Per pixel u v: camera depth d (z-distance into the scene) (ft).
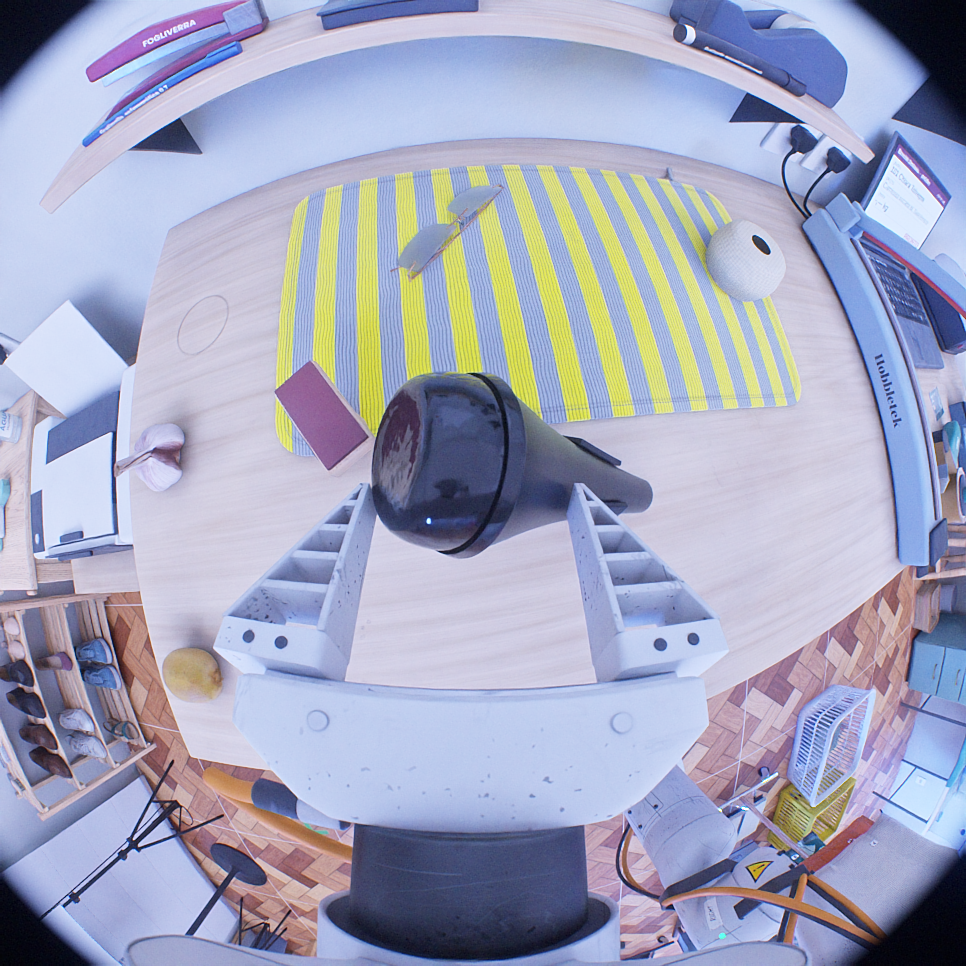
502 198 0.937
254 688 0.262
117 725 2.903
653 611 0.398
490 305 0.891
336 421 0.623
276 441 0.859
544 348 0.880
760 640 0.823
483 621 0.824
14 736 1.202
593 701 0.264
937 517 0.668
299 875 3.064
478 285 0.897
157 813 2.760
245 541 0.831
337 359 0.868
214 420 0.862
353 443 0.620
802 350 0.929
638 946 2.784
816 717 3.068
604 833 3.290
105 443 1.136
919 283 1.010
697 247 0.940
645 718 0.247
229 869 2.883
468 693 0.315
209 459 0.851
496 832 0.190
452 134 0.972
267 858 3.082
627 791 0.202
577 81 0.729
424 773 0.222
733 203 1.001
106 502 1.108
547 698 0.270
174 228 0.946
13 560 1.136
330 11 0.234
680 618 0.377
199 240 0.934
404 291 0.892
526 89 0.777
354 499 0.494
